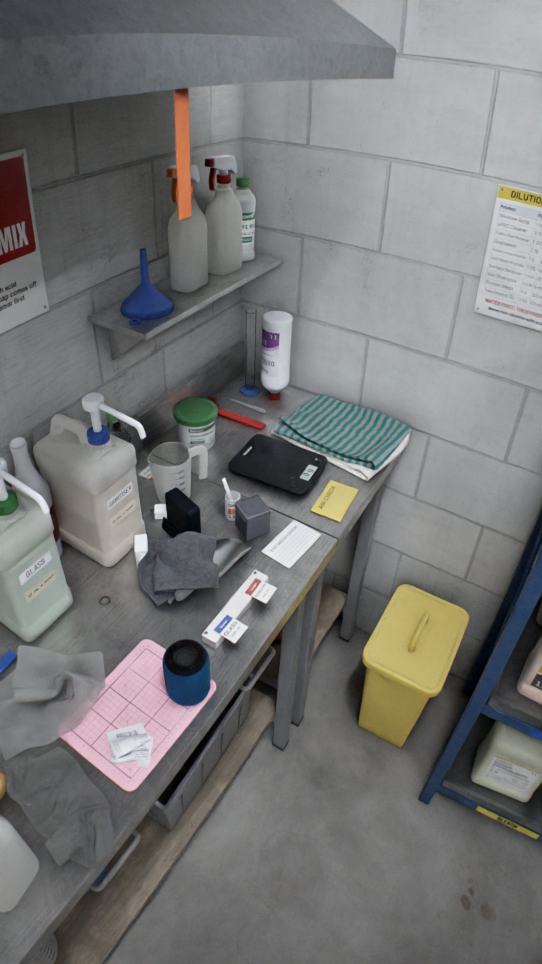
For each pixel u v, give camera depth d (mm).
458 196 1250
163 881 1481
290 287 1624
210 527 1307
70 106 978
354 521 1366
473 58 1077
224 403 1712
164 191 1285
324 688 1998
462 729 1395
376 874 1505
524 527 1581
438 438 1602
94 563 1212
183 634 1080
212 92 1295
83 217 1109
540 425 1412
